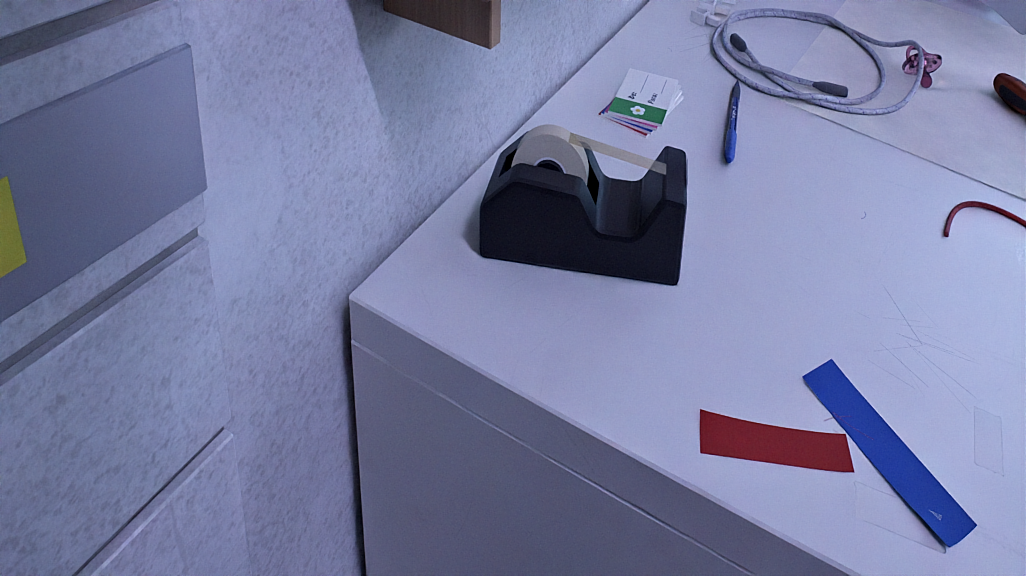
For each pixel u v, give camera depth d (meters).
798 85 0.778
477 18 0.433
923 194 0.627
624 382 0.427
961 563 0.353
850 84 0.793
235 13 0.360
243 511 0.419
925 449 0.407
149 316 0.317
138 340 0.314
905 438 0.412
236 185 0.377
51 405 0.281
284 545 0.458
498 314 0.461
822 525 0.363
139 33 0.292
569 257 0.497
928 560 0.353
